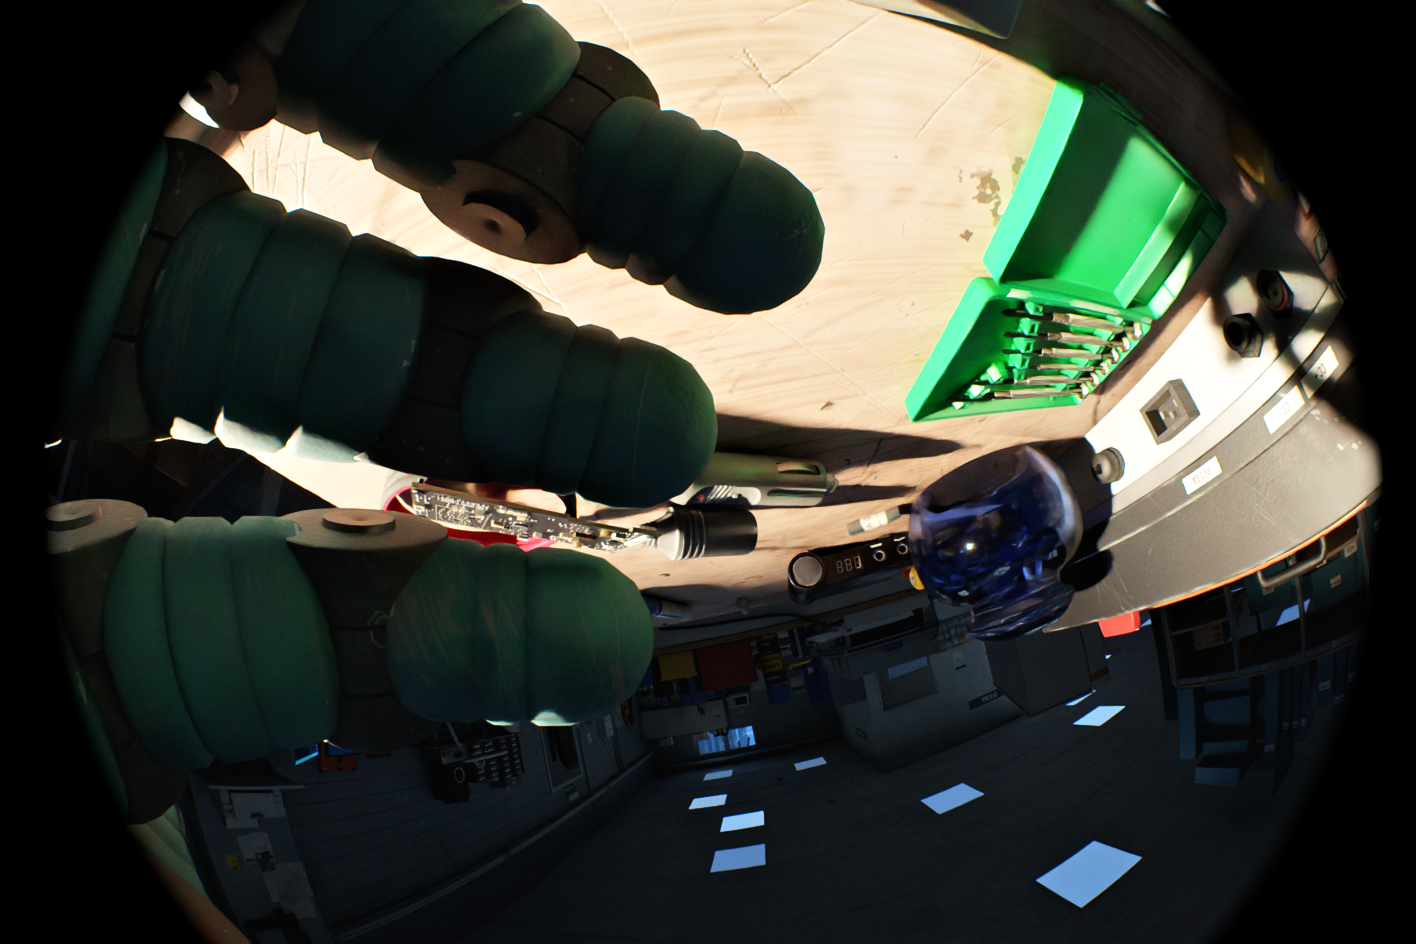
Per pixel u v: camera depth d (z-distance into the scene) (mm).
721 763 8125
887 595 1126
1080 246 73
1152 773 1524
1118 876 848
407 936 1176
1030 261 82
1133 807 1349
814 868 2804
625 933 2047
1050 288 84
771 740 8217
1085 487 231
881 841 2961
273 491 595
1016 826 2165
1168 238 53
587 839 4306
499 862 2495
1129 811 1345
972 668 5369
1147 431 159
